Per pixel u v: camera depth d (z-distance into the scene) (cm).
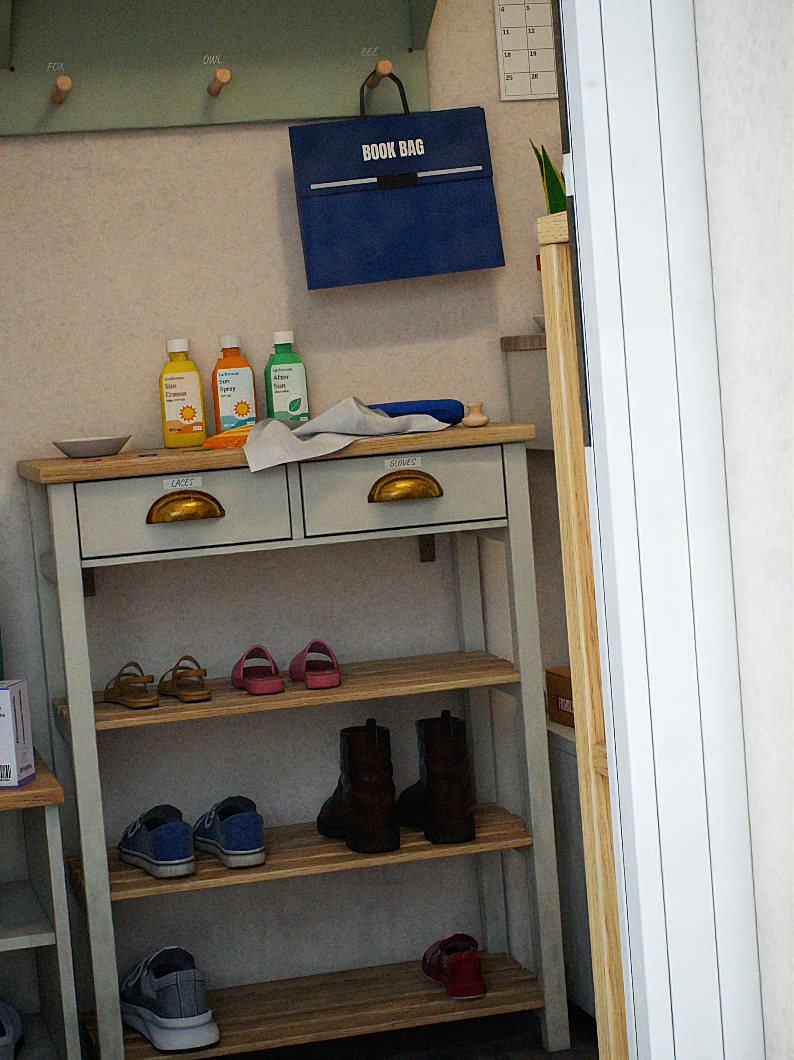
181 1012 314.0
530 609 322.2
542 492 354.2
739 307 106.7
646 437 108.9
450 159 338.5
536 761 323.6
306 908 348.7
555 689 342.9
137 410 338.5
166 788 342.6
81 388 336.4
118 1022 311.3
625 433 108.6
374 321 346.4
